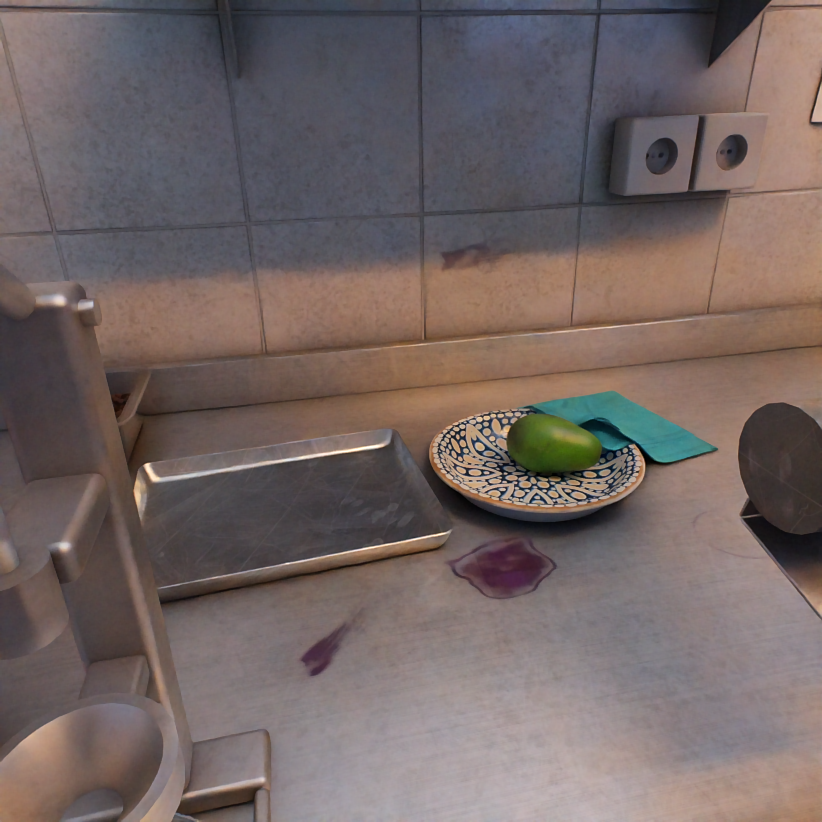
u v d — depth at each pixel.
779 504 0.310
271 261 0.758
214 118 0.686
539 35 0.717
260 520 0.572
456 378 0.847
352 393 0.826
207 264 0.745
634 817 0.329
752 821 0.326
